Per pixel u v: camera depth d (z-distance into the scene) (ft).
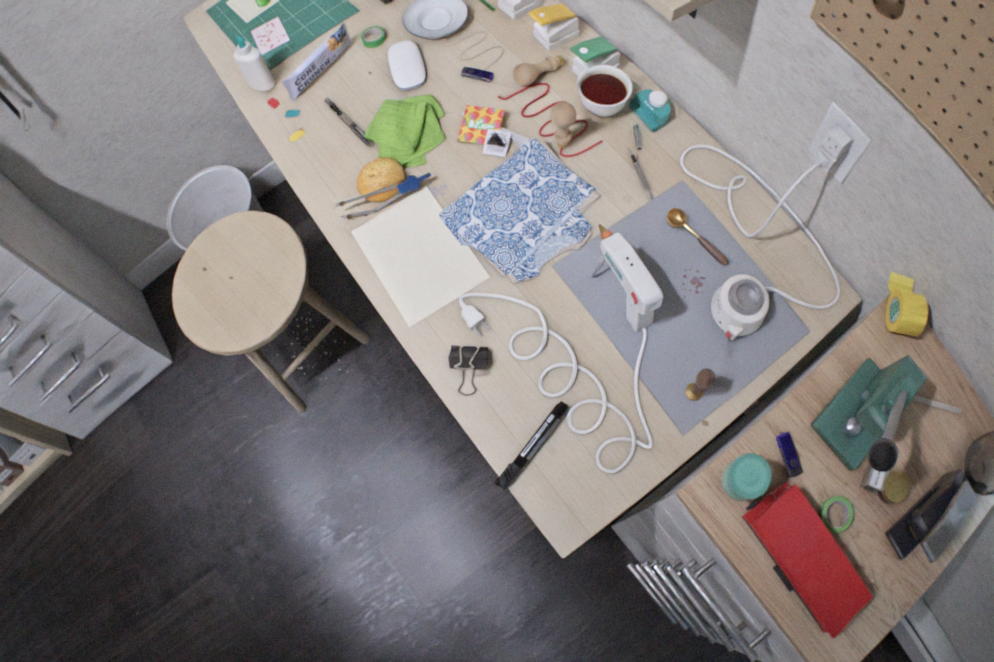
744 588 2.506
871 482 2.405
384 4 3.829
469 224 3.244
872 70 2.064
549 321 3.116
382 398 5.599
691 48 3.087
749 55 2.745
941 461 2.465
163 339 5.895
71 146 4.207
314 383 5.673
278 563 5.209
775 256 3.154
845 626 2.293
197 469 5.489
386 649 4.953
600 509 2.842
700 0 2.207
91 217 4.924
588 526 2.822
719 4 2.669
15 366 4.185
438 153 3.434
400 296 3.185
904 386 2.103
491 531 5.215
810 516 2.283
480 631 4.969
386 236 3.288
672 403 2.958
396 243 3.273
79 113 4.034
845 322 3.389
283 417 5.595
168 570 5.211
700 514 2.492
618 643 4.874
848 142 2.479
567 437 2.948
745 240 3.188
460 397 3.031
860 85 2.255
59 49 3.460
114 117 4.327
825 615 2.133
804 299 3.077
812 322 3.039
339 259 6.020
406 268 3.228
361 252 3.282
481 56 3.631
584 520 2.832
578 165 3.364
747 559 2.422
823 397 2.598
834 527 2.382
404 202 3.343
